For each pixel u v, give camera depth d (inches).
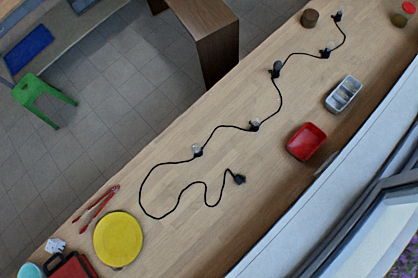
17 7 64.37
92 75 94.23
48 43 90.89
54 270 36.00
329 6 50.02
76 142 85.16
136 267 37.02
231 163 40.96
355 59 45.09
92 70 95.08
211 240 37.32
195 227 38.19
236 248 36.57
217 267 35.94
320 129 38.89
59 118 89.36
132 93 89.32
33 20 111.21
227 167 40.81
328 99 42.61
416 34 45.78
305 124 39.69
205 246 37.12
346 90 41.87
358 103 42.11
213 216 38.47
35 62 89.32
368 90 42.73
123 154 81.73
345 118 41.47
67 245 39.12
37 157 84.96
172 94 87.40
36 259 38.74
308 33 48.08
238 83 45.86
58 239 39.22
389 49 45.14
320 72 44.88
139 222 39.31
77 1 89.48
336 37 47.16
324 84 43.99
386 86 42.62
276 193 38.63
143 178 41.69
